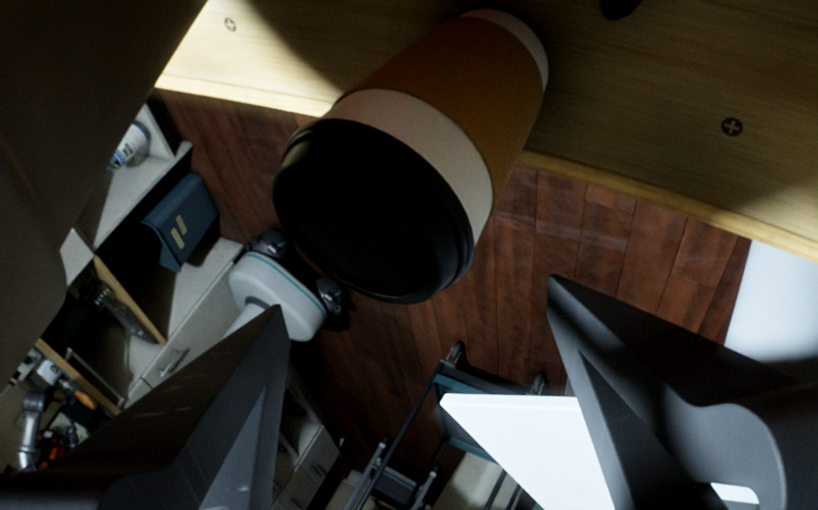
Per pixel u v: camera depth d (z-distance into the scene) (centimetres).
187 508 7.5
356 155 14.6
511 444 54.1
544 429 48.4
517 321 202.1
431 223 15.4
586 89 21.0
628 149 22.4
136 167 194.5
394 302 19.1
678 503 9.8
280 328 11.8
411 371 276.1
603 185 24.6
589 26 18.7
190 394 8.7
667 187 23.0
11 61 8.1
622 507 10.3
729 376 8.0
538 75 19.3
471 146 16.2
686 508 9.8
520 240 166.9
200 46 27.7
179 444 7.5
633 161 22.8
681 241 138.9
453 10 20.4
